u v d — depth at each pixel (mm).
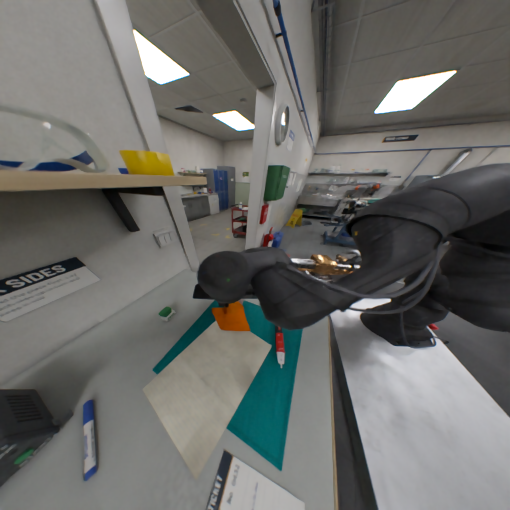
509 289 281
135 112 365
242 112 2722
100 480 234
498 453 307
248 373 365
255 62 731
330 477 240
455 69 1596
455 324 1286
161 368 372
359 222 221
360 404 371
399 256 172
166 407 309
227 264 181
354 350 489
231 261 182
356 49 1378
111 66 308
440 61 1495
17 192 266
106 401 316
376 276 175
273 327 481
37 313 348
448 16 1090
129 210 442
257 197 1438
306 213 4759
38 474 237
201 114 2804
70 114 285
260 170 1262
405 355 478
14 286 300
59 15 240
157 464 248
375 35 1243
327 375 365
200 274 183
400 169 3540
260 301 220
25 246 297
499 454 306
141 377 355
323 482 236
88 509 213
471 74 1664
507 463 296
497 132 2714
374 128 3296
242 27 564
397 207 184
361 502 565
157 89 2064
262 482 234
